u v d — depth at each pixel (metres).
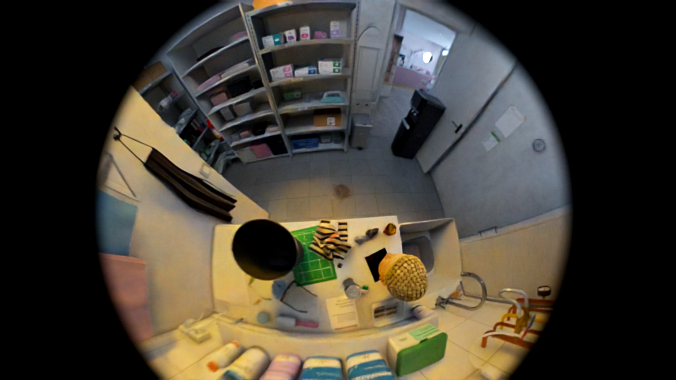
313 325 0.508
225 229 0.690
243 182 1.830
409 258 0.376
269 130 1.472
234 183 1.830
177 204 0.395
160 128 0.206
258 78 0.871
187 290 0.367
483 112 0.606
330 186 1.784
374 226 0.708
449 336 0.270
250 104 1.112
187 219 0.465
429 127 1.280
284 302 0.548
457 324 0.314
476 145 0.872
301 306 0.571
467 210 1.187
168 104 0.452
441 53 2.390
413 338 0.235
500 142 0.545
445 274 0.777
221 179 0.773
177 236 0.384
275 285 0.602
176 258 0.354
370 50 0.722
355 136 1.775
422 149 1.782
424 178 1.861
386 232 0.657
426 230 1.032
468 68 0.413
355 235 0.693
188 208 0.475
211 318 0.443
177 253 0.367
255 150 1.712
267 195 1.747
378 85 1.207
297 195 1.742
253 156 1.866
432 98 0.969
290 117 1.665
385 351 0.261
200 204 0.540
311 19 0.401
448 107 0.968
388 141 2.107
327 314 0.559
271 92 0.927
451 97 0.848
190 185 0.455
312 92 1.316
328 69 0.811
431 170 1.859
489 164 0.760
